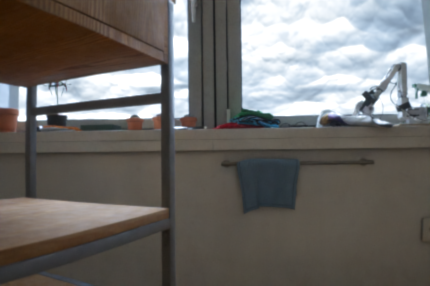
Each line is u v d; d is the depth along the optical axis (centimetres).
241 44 158.6
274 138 121.8
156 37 70.1
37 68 75.7
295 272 121.5
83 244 51.6
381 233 120.6
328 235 121.4
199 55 158.4
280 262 121.8
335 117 129.3
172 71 75.8
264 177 118.7
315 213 121.9
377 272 120.1
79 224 56.1
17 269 41.0
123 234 59.7
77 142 124.7
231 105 156.9
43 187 126.7
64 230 51.3
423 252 119.5
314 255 121.4
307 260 121.4
